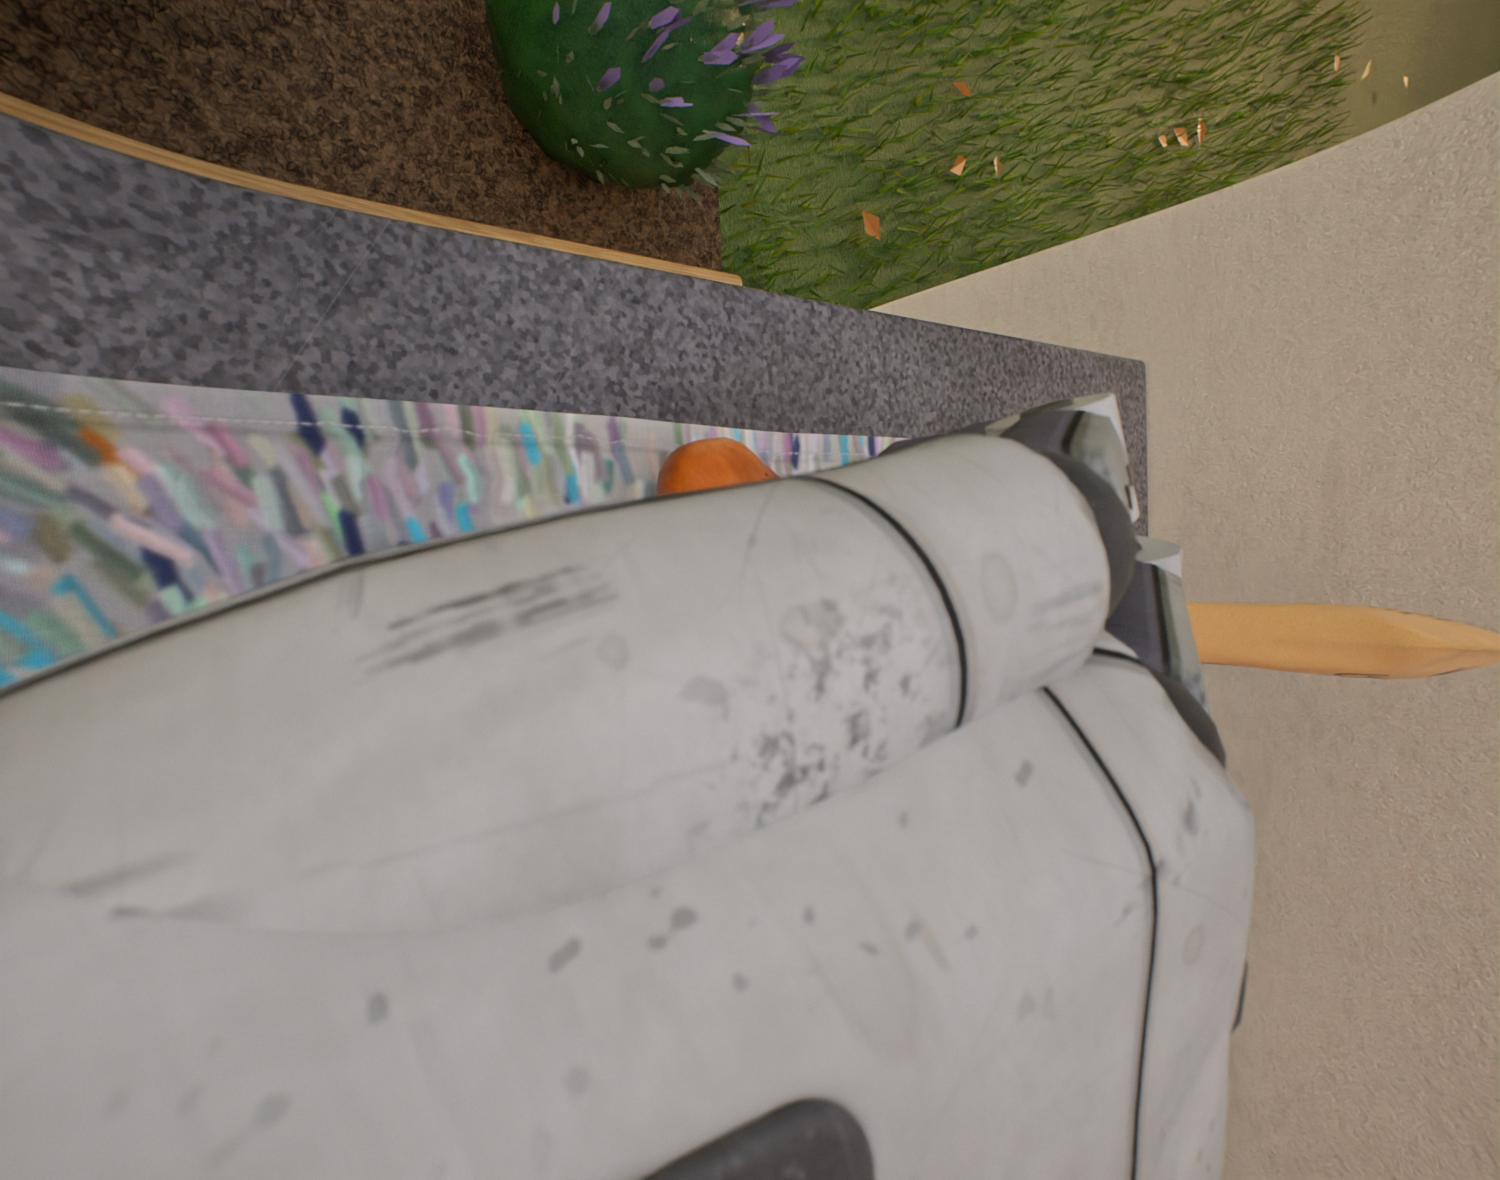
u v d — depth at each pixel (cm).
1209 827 5.6
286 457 20.7
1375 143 39.3
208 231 19.8
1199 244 44.8
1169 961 5.4
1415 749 39.3
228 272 20.0
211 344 19.8
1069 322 50.9
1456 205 37.5
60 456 18.3
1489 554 37.0
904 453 5.6
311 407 21.0
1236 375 43.8
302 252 20.9
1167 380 46.6
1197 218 44.8
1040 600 5.1
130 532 18.9
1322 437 41.0
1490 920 38.4
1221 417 44.5
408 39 74.3
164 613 19.3
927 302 59.1
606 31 67.4
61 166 18.5
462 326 23.4
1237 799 6.0
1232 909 6.0
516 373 24.4
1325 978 42.9
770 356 30.3
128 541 18.9
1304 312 41.3
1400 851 40.1
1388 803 40.2
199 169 61.5
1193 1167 6.4
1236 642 30.3
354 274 21.7
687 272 87.2
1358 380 39.8
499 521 24.0
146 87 63.9
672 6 68.1
